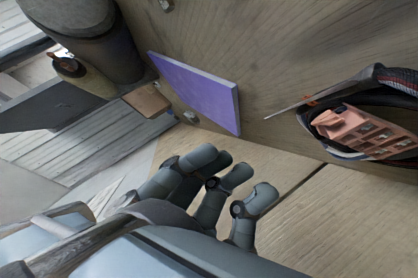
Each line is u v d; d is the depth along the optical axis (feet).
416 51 0.175
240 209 0.269
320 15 0.207
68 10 0.533
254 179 0.671
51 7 0.519
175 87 1.062
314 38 0.236
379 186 0.389
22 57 4.710
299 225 0.411
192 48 0.516
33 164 5.303
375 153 0.221
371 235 0.319
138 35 0.782
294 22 0.236
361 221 0.348
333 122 0.222
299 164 0.604
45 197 4.889
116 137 5.947
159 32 0.588
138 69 1.022
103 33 0.610
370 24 0.182
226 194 0.308
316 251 0.345
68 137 5.429
